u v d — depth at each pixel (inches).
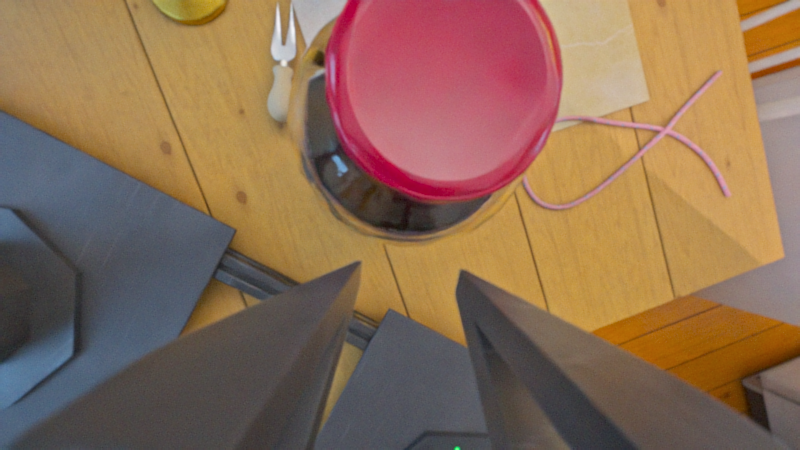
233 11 14.53
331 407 16.57
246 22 14.63
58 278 13.04
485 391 3.15
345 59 4.79
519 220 16.78
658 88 16.98
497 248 16.78
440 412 15.67
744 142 17.78
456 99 5.05
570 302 17.49
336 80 4.80
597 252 17.41
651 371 2.08
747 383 53.42
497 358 3.22
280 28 14.80
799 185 28.90
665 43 16.81
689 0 16.75
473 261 16.71
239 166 15.11
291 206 15.52
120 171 13.30
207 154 14.92
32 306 13.03
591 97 16.53
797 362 50.55
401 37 4.88
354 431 15.29
